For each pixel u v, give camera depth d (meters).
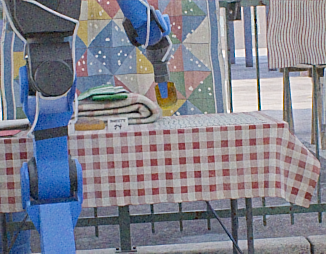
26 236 4.518
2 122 3.871
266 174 3.378
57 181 3.170
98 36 4.047
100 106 3.647
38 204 3.208
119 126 3.440
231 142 3.395
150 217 4.312
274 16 4.080
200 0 4.047
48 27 2.956
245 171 3.404
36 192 3.169
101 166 3.376
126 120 3.446
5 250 3.944
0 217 3.933
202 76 4.070
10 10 2.995
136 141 3.379
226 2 4.242
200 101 4.079
